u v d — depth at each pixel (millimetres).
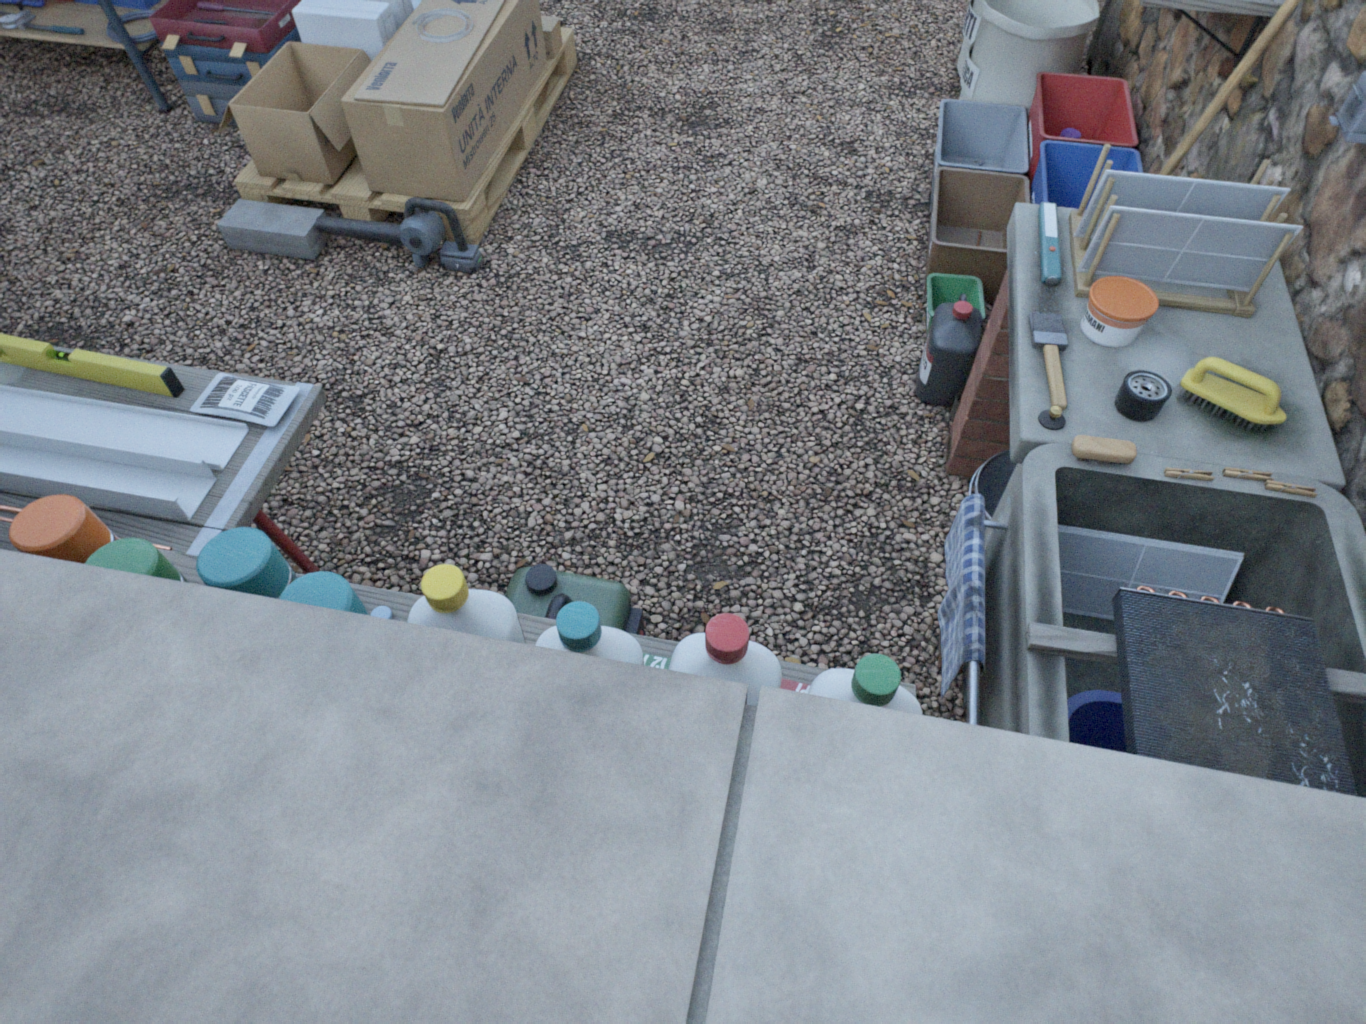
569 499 2287
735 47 3695
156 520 1317
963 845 493
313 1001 450
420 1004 448
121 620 582
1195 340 1605
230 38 3054
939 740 529
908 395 2506
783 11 3857
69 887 483
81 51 3691
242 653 567
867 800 508
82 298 2759
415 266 2844
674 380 2541
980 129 3082
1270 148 1916
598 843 495
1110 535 1530
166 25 3069
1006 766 520
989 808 505
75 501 789
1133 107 2910
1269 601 1482
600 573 2151
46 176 3163
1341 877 482
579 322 2686
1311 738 1098
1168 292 1656
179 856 492
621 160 3198
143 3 3381
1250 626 1192
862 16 3826
